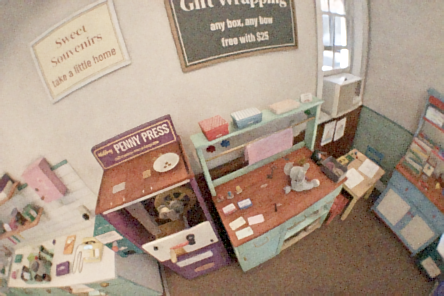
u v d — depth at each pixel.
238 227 1.062
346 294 1.052
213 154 1.322
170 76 0.907
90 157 0.960
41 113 0.674
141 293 1.226
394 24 0.825
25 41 0.414
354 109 1.686
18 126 0.615
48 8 0.394
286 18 0.903
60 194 0.894
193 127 1.139
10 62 0.410
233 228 1.062
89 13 0.533
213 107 1.112
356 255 1.317
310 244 1.601
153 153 0.928
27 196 0.837
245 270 1.455
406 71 0.964
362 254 1.295
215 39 0.866
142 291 1.197
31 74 0.534
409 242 1.002
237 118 1.007
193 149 1.233
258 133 1.371
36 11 0.359
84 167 0.974
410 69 0.907
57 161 0.863
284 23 0.922
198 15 0.757
